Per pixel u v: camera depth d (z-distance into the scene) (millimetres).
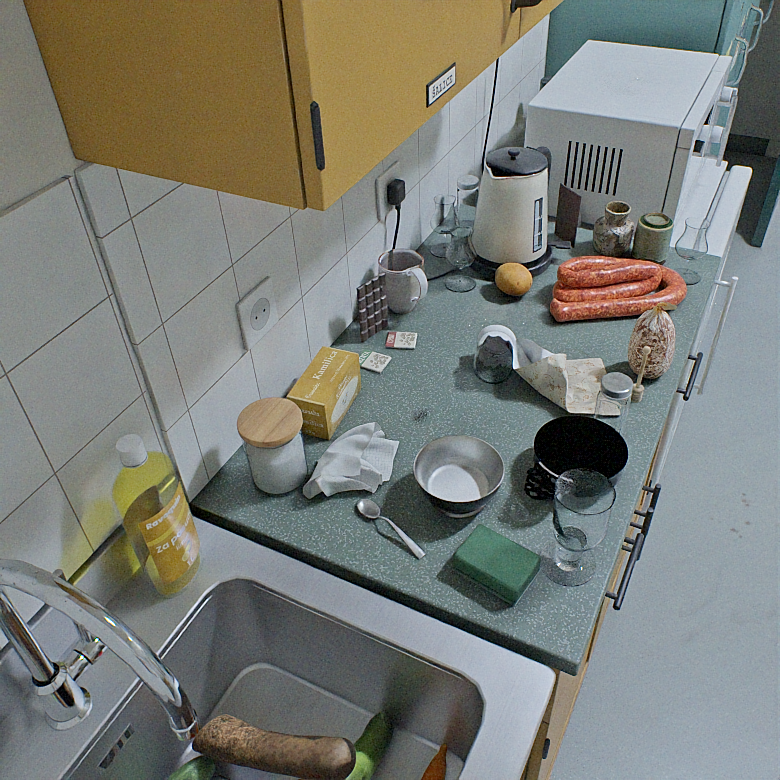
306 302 1284
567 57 2085
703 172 1969
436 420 1251
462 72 865
